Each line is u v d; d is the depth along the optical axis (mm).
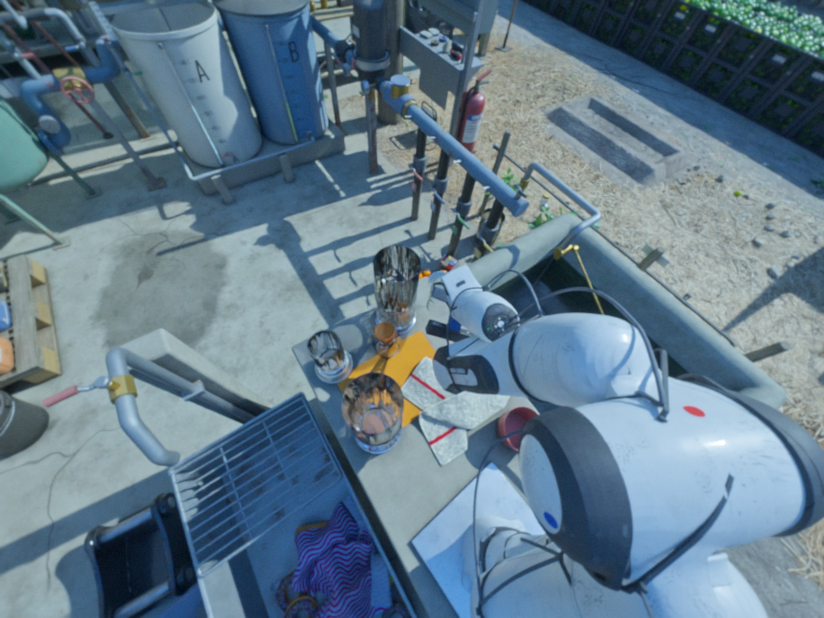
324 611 975
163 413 1580
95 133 2630
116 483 1422
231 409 1055
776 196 2752
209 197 2341
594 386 287
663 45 3708
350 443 834
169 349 734
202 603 1050
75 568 1271
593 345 290
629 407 247
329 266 2093
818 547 1456
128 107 2431
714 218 2549
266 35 1868
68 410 1561
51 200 2235
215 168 2286
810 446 223
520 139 2947
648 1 3644
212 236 2160
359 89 3225
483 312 555
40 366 1539
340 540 1088
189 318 1846
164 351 726
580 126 3000
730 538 209
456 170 2664
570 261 1441
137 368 671
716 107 3482
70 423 1532
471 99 2084
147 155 2532
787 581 1389
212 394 947
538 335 356
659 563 207
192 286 1954
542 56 3846
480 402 888
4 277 1727
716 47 3365
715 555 223
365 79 1905
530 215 2440
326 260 2116
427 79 2394
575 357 295
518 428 870
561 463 219
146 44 1643
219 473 1217
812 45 3026
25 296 1699
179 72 1766
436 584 701
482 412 876
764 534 214
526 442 259
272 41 1898
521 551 536
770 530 213
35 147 1778
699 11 3350
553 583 340
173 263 2031
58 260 1990
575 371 294
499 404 888
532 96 3360
